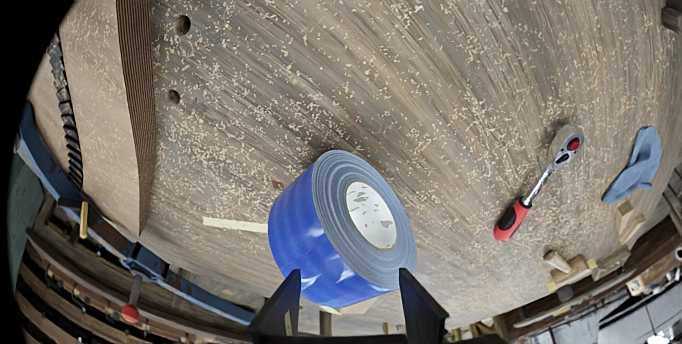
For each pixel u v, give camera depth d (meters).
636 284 3.656
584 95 0.203
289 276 0.124
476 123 0.235
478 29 0.152
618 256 0.707
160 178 0.209
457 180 0.304
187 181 0.227
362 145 0.242
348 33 0.148
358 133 0.229
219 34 0.116
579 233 0.510
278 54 0.149
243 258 0.391
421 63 0.177
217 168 0.226
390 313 0.795
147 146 0.152
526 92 0.205
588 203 0.398
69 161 0.077
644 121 0.226
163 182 0.215
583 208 0.411
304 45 0.148
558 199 0.371
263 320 0.071
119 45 0.050
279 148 0.226
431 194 0.321
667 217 2.919
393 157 0.261
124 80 0.076
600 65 0.167
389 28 0.149
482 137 0.251
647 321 6.774
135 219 0.197
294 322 0.115
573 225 0.466
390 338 0.077
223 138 0.198
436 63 0.178
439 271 0.541
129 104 0.095
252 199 0.277
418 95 0.203
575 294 4.268
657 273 3.159
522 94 0.207
